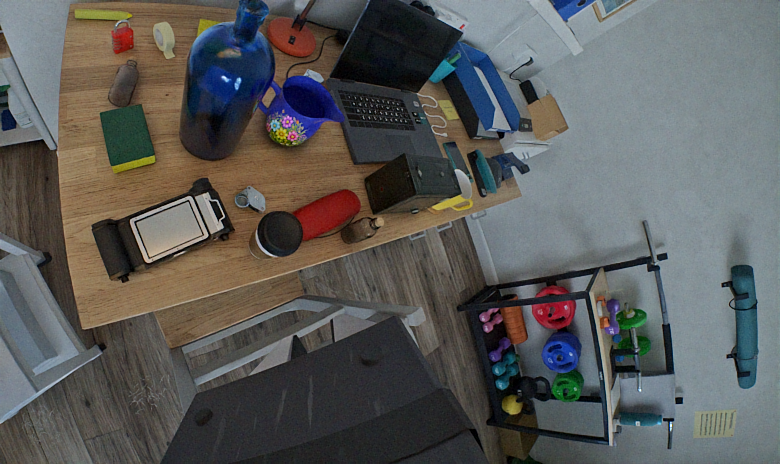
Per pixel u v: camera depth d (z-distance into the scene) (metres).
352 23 0.793
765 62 0.413
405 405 0.052
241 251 0.467
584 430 1.420
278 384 0.078
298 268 0.509
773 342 0.495
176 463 0.058
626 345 1.154
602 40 1.062
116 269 0.337
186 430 0.071
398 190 0.555
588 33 1.041
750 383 0.519
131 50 0.451
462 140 0.924
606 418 1.003
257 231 0.391
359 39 0.580
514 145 1.092
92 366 0.811
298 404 0.066
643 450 1.053
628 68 1.001
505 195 0.984
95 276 0.348
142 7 0.481
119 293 0.359
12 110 0.685
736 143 0.643
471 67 0.877
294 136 0.497
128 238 0.371
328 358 0.081
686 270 0.929
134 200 0.402
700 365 0.840
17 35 0.403
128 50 0.448
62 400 0.721
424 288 1.668
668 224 0.994
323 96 0.501
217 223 0.425
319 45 0.704
